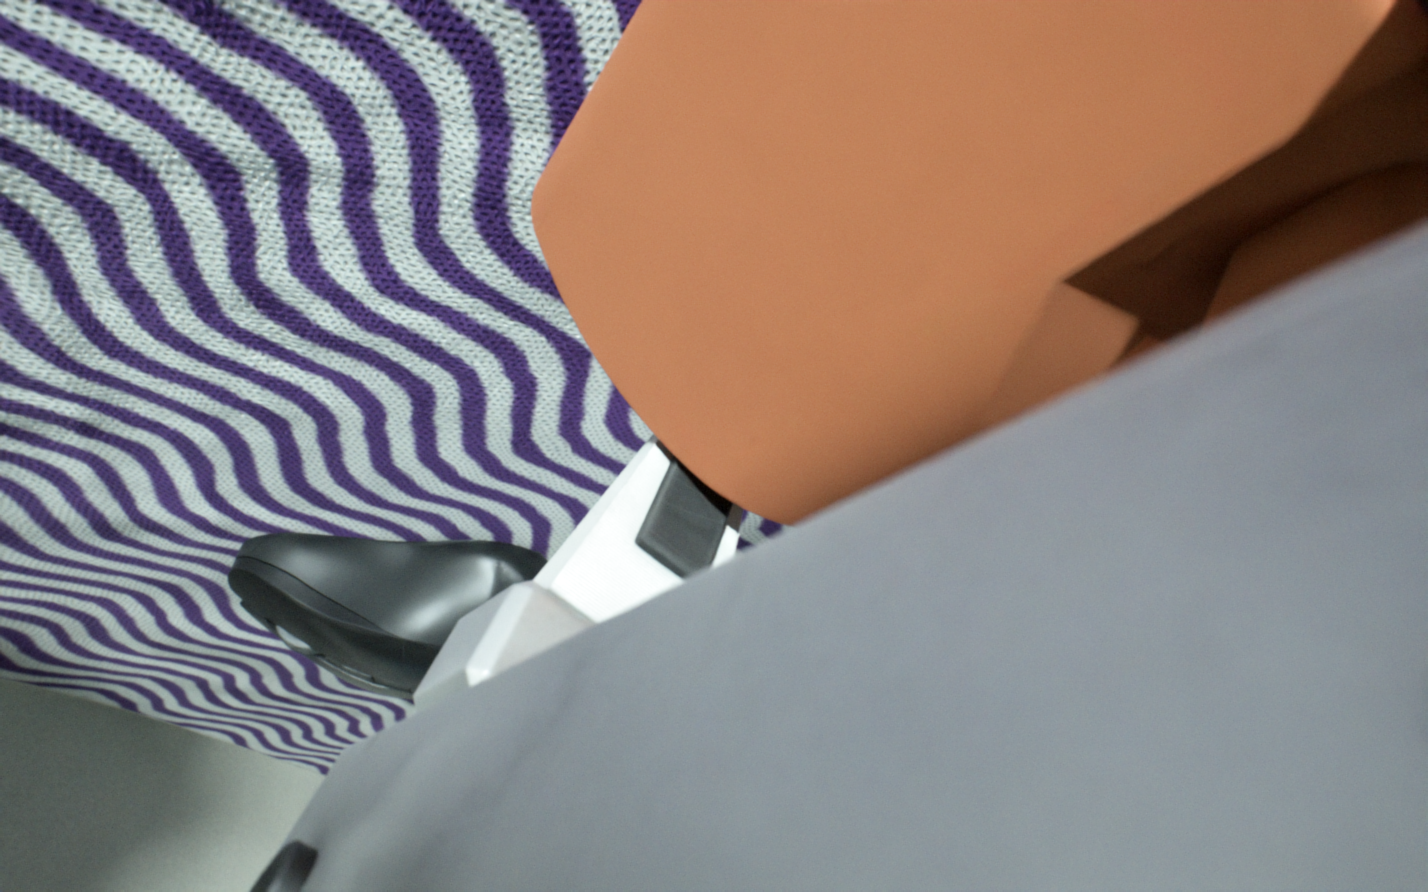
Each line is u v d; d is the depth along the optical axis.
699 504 0.091
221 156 0.139
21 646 0.298
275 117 0.133
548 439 0.208
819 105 0.062
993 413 0.066
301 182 0.144
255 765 0.462
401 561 0.242
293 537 0.237
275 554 0.233
